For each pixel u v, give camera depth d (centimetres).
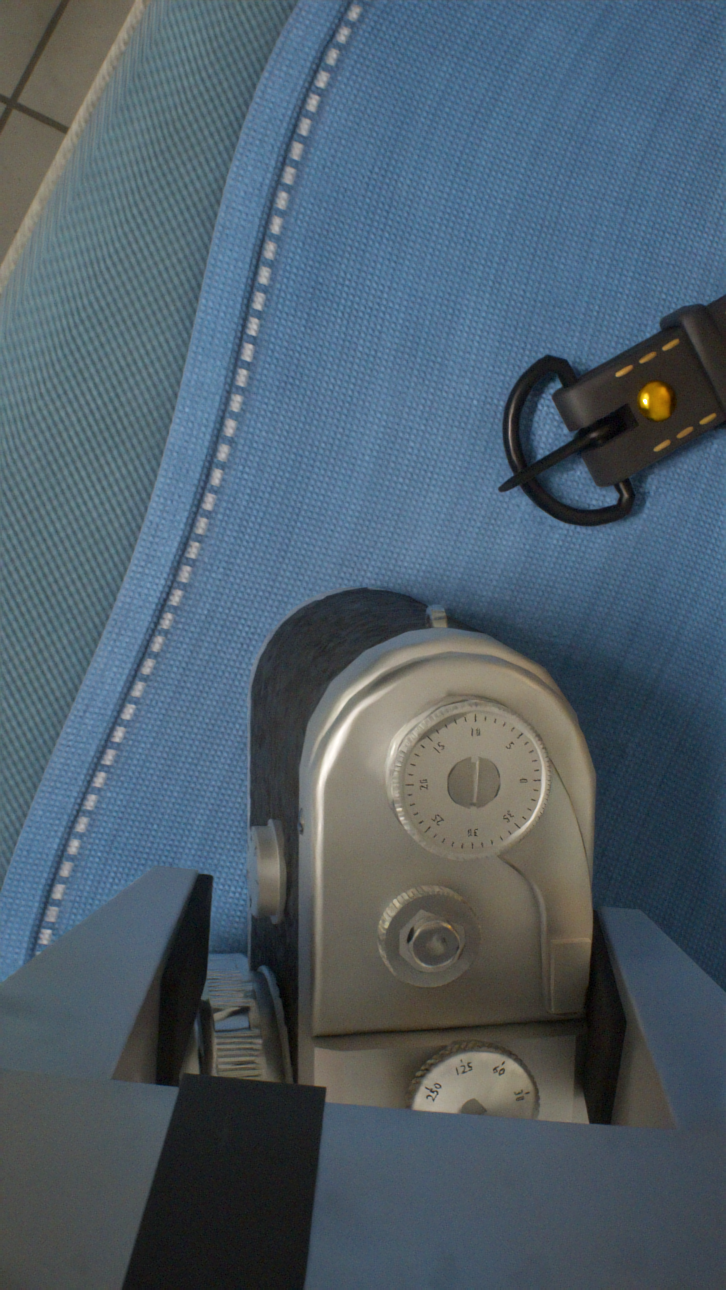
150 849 24.0
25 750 23.8
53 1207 9.6
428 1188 10.2
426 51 23.3
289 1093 11.1
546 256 24.1
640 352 23.8
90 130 23.7
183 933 18.7
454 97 23.5
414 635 18.8
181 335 23.5
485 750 17.8
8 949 23.8
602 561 25.0
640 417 24.0
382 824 18.3
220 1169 10.0
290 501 23.8
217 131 23.2
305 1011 18.9
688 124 24.4
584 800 18.8
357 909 18.4
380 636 19.4
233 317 23.3
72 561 23.6
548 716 18.5
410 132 23.4
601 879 25.7
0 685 23.6
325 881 18.3
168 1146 10.2
